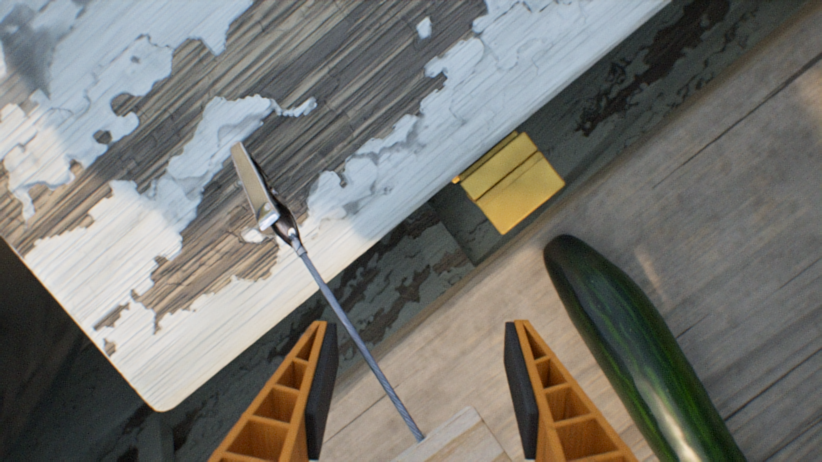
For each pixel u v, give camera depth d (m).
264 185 0.148
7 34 0.182
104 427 0.644
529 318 0.332
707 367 0.332
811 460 0.335
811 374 0.330
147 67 0.182
